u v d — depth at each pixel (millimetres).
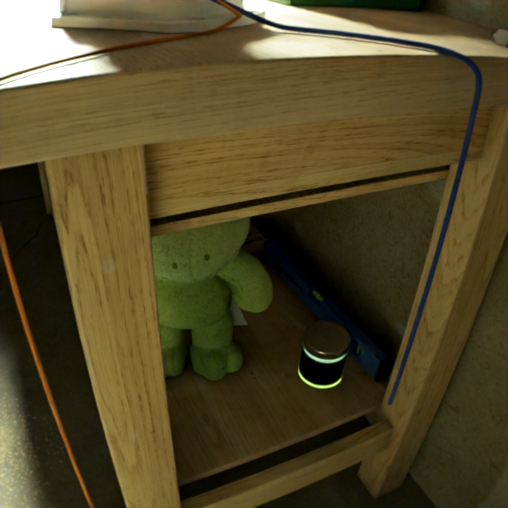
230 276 834
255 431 810
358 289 1056
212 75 305
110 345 431
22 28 441
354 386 899
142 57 311
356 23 488
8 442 1020
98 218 362
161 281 822
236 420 828
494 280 705
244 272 832
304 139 433
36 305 1419
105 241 375
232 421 826
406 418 801
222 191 425
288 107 342
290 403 863
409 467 930
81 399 1143
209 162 405
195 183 410
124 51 328
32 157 283
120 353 441
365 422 1120
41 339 1303
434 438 905
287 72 326
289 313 1066
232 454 771
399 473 923
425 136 495
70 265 373
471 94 411
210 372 885
